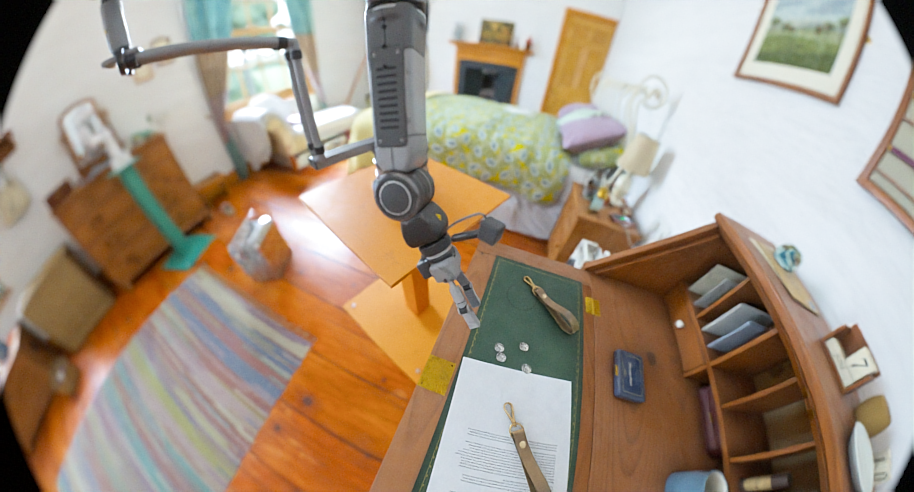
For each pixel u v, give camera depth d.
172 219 1.173
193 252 1.256
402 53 0.161
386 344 1.083
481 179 1.560
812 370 0.114
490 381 0.360
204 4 0.789
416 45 0.168
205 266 1.208
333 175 2.202
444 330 0.418
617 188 1.098
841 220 0.162
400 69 0.168
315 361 0.973
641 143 0.889
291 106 2.300
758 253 0.268
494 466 0.270
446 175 0.827
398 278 0.480
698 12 0.592
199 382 0.735
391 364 1.030
